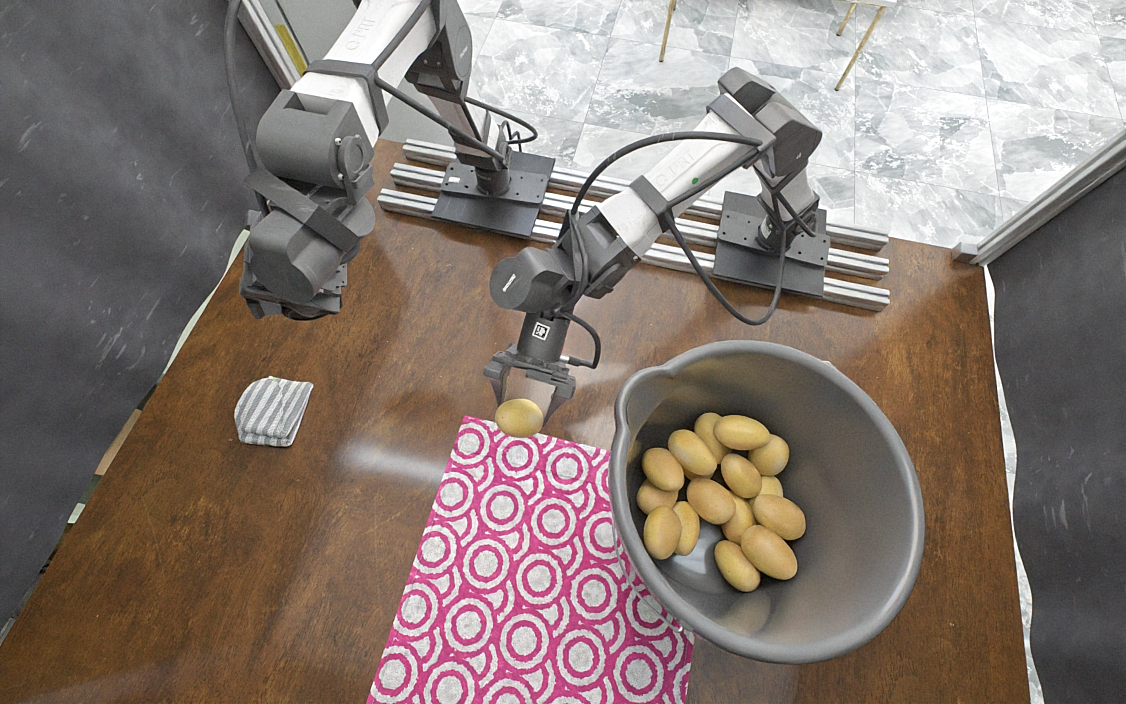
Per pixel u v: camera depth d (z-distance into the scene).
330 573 0.732
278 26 1.441
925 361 0.872
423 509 0.768
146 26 0.712
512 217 0.946
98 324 0.734
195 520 0.760
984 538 0.757
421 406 0.834
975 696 0.676
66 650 0.691
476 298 0.917
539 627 0.702
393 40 0.455
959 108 2.307
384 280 0.931
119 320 0.766
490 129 0.799
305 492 0.777
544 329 0.600
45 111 0.616
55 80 0.624
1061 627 0.666
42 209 0.638
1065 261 0.785
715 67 2.407
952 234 2.023
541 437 0.810
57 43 0.618
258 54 0.907
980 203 2.087
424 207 0.961
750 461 0.733
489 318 0.901
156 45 0.731
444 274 0.937
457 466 0.791
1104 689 0.601
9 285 0.619
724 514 0.689
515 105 2.297
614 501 0.535
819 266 0.899
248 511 0.766
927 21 2.553
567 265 0.587
